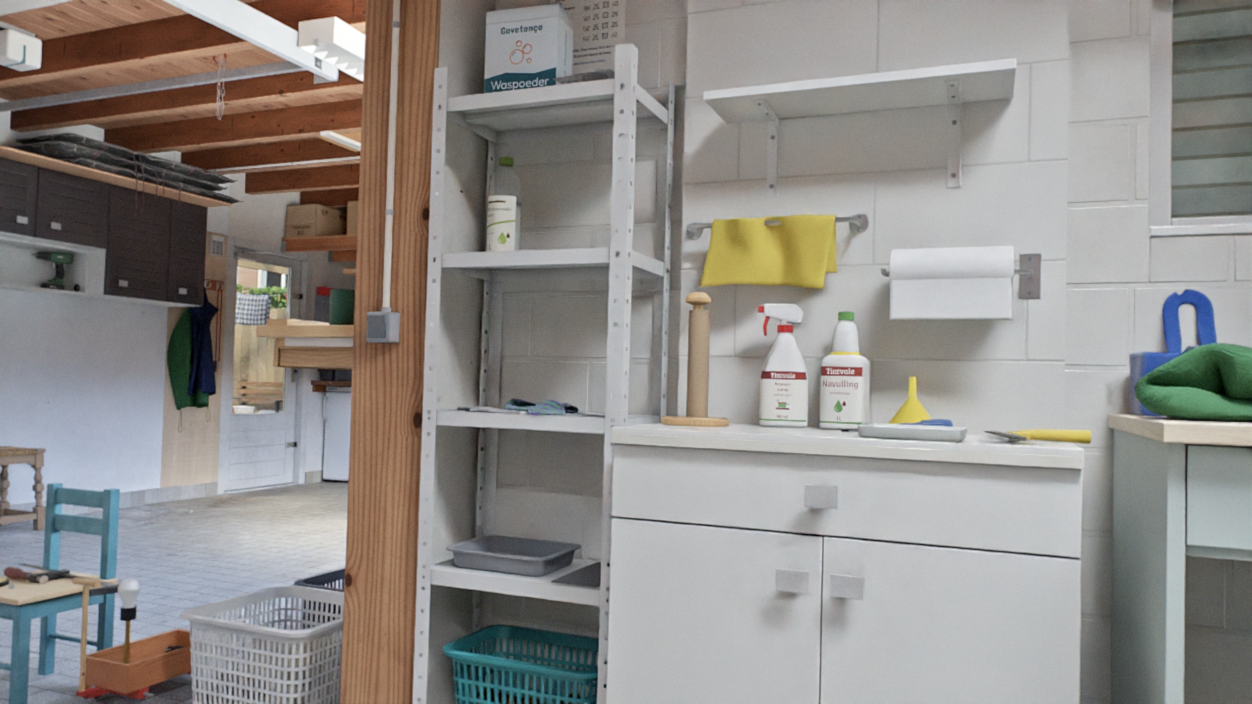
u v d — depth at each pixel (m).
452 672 2.197
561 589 1.879
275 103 5.206
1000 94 1.769
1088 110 1.793
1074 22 1.809
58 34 4.230
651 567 1.648
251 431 7.174
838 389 1.806
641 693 1.646
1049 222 1.758
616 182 1.863
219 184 6.754
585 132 2.202
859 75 1.732
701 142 2.041
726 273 1.921
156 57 4.022
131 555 4.468
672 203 2.127
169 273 5.934
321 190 7.460
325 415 7.815
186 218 6.053
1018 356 1.770
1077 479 1.386
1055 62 1.765
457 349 2.197
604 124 2.183
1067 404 1.788
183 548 4.684
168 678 2.500
